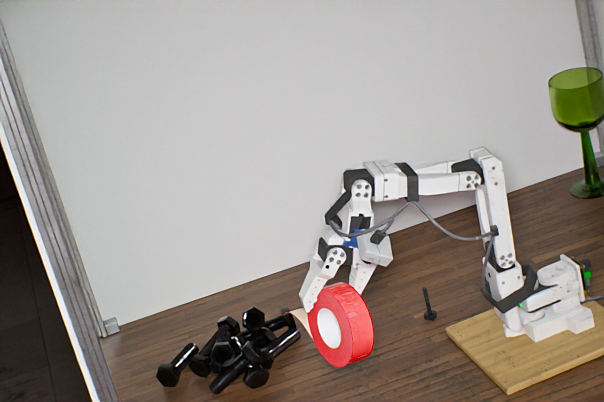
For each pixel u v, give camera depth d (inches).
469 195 86.38
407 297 78.42
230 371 73.36
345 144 83.09
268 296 82.41
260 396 72.84
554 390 67.03
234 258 83.85
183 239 82.59
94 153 79.38
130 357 79.77
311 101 81.60
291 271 84.54
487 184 66.51
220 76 79.68
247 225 83.32
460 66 83.21
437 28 82.00
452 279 79.02
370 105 82.63
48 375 152.06
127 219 81.27
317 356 75.06
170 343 80.14
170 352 79.21
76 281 55.08
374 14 80.71
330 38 80.55
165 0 77.34
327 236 66.30
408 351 73.34
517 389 67.59
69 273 54.89
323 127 82.36
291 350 76.26
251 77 80.17
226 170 81.76
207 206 82.25
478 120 84.75
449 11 81.82
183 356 76.80
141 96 78.91
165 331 81.55
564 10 83.65
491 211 67.08
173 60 78.65
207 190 81.90
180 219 82.10
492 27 82.86
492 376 68.78
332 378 72.75
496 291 69.71
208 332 80.24
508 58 83.82
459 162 67.40
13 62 75.60
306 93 81.35
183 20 78.00
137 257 82.25
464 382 69.50
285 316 77.66
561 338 70.20
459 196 86.23
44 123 78.03
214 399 73.64
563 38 84.28
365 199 65.24
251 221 83.29
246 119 80.98
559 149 86.86
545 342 70.23
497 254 68.02
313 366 74.25
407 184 65.49
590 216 81.75
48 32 76.31
